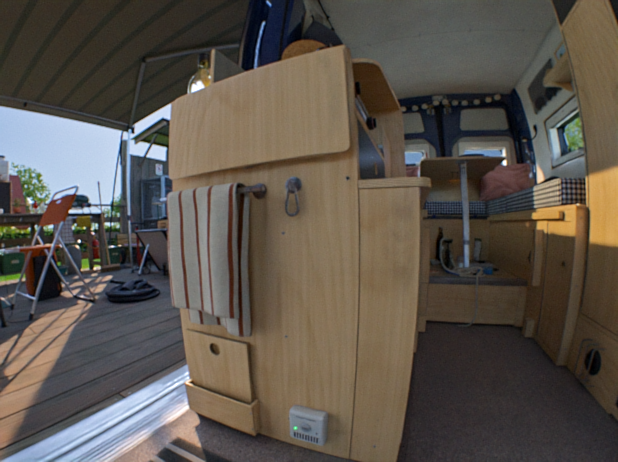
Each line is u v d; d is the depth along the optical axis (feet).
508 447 1.487
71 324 4.322
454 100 7.499
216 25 5.320
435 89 7.472
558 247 2.611
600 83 1.519
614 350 1.531
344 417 1.661
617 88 1.313
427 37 4.965
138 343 3.750
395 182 1.380
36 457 1.360
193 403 2.151
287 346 1.788
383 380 1.529
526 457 1.341
